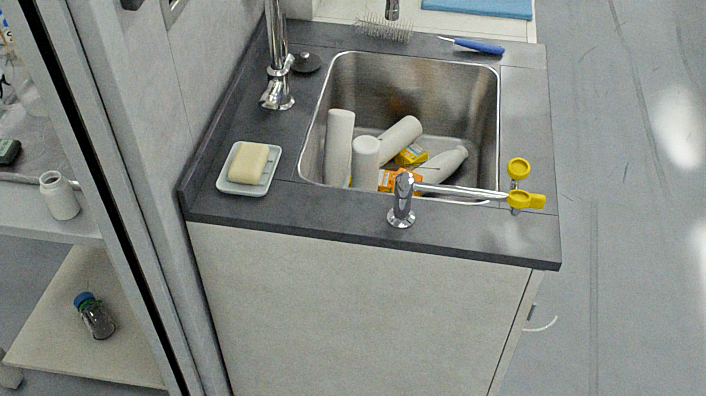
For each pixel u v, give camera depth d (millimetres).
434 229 1021
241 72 1224
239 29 1244
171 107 968
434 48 1381
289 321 1238
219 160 1125
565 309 1962
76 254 1865
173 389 1412
